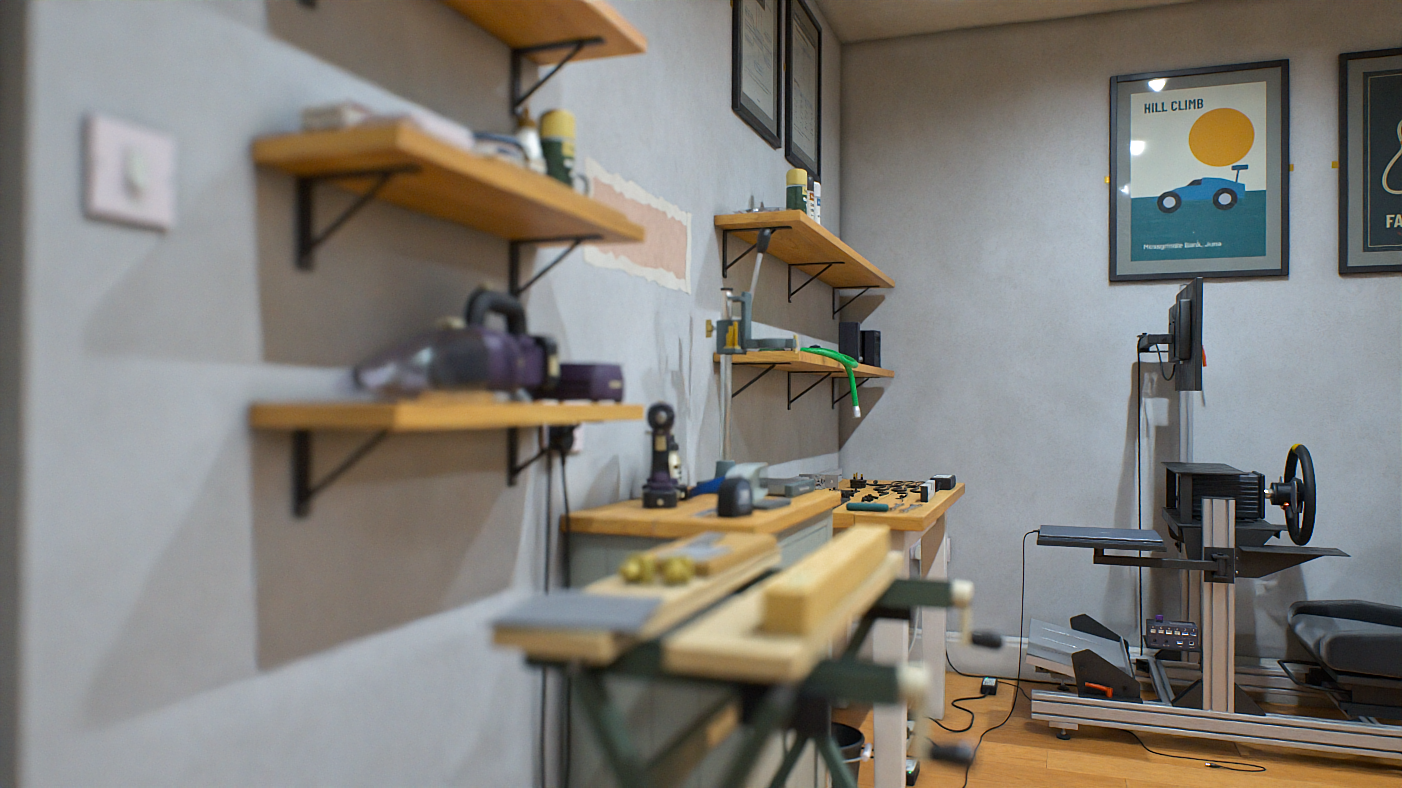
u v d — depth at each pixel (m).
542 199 1.252
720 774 1.609
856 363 2.690
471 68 1.444
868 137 3.833
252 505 1.054
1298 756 2.811
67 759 0.858
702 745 1.080
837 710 3.208
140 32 0.924
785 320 3.101
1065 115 3.585
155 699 0.942
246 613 1.047
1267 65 3.348
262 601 1.068
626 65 1.960
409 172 1.077
